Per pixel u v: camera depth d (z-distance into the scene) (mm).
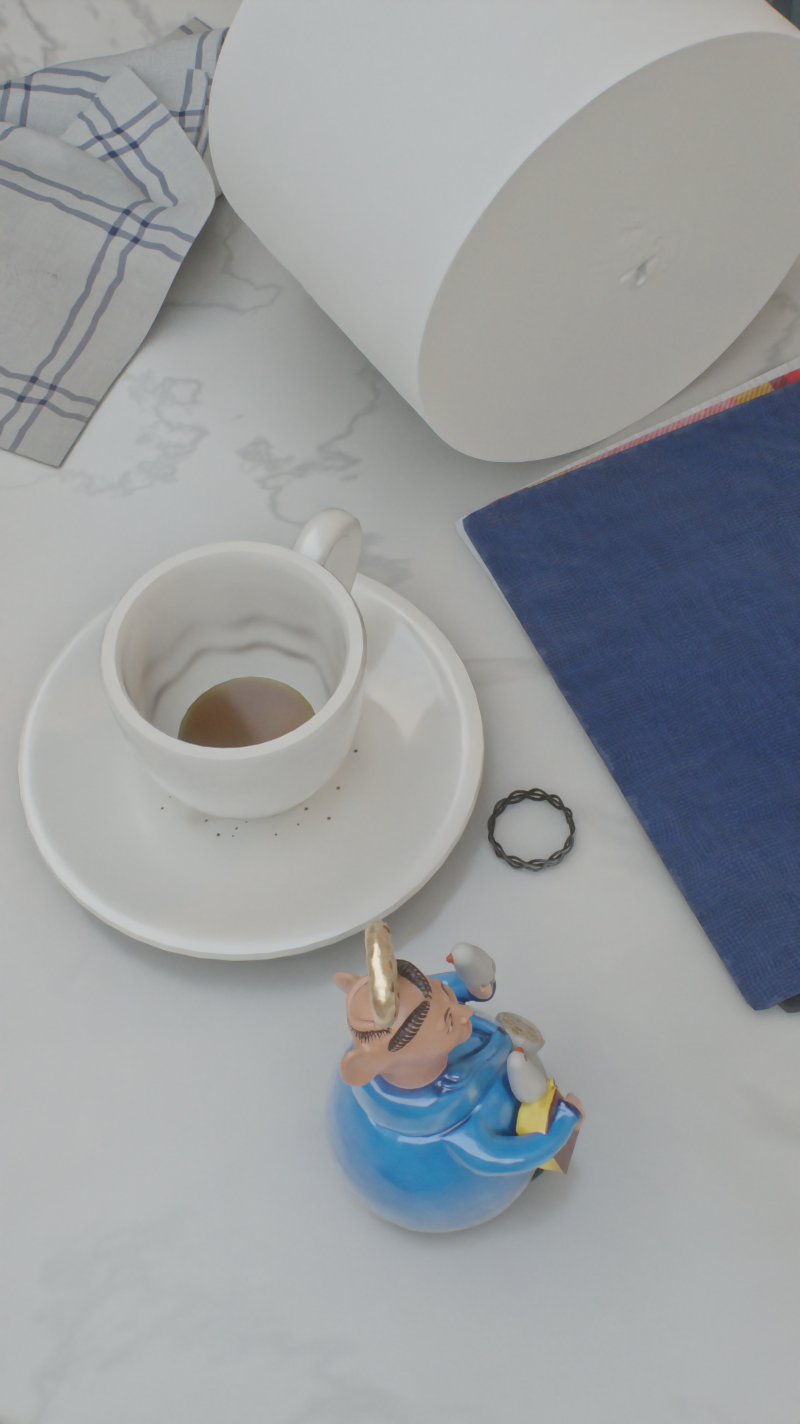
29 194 668
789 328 663
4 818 590
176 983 564
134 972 566
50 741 584
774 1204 529
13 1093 551
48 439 652
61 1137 544
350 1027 474
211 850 572
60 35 738
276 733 577
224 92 594
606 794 587
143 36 736
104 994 563
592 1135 540
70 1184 538
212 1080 550
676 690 597
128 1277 526
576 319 594
